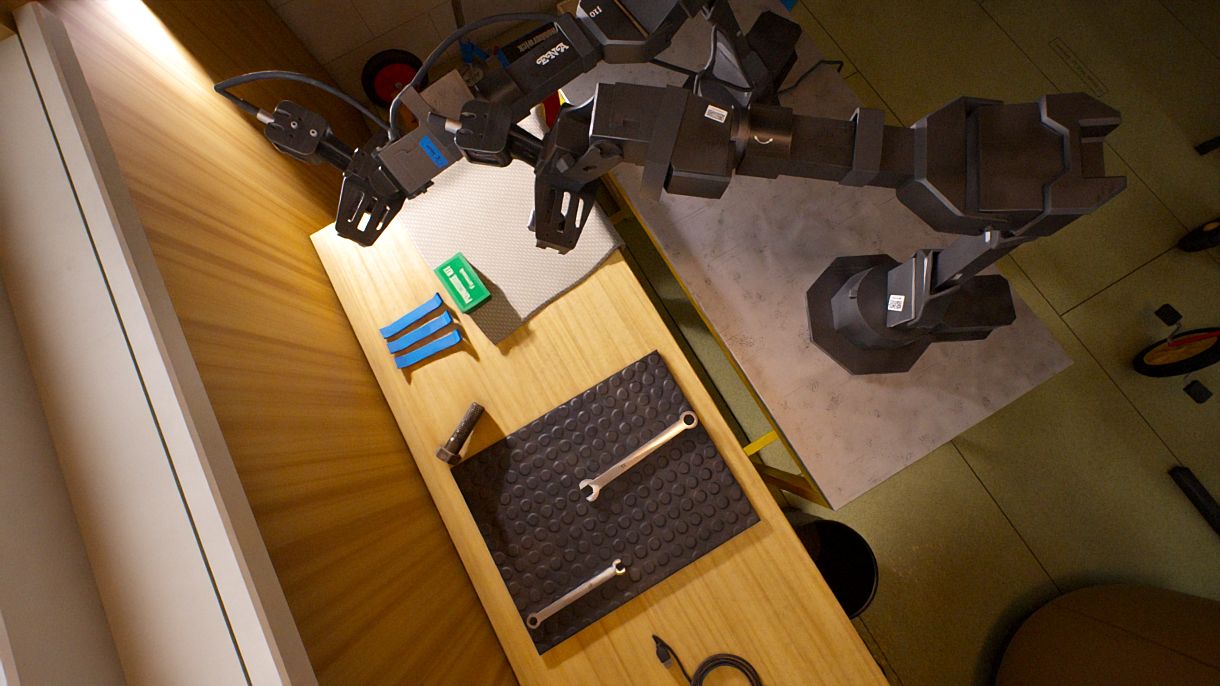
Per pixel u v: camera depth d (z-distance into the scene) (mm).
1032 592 1387
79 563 305
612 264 705
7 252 359
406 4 1571
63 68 397
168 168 499
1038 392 1496
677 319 1601
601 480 636
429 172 433
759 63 626
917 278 570
